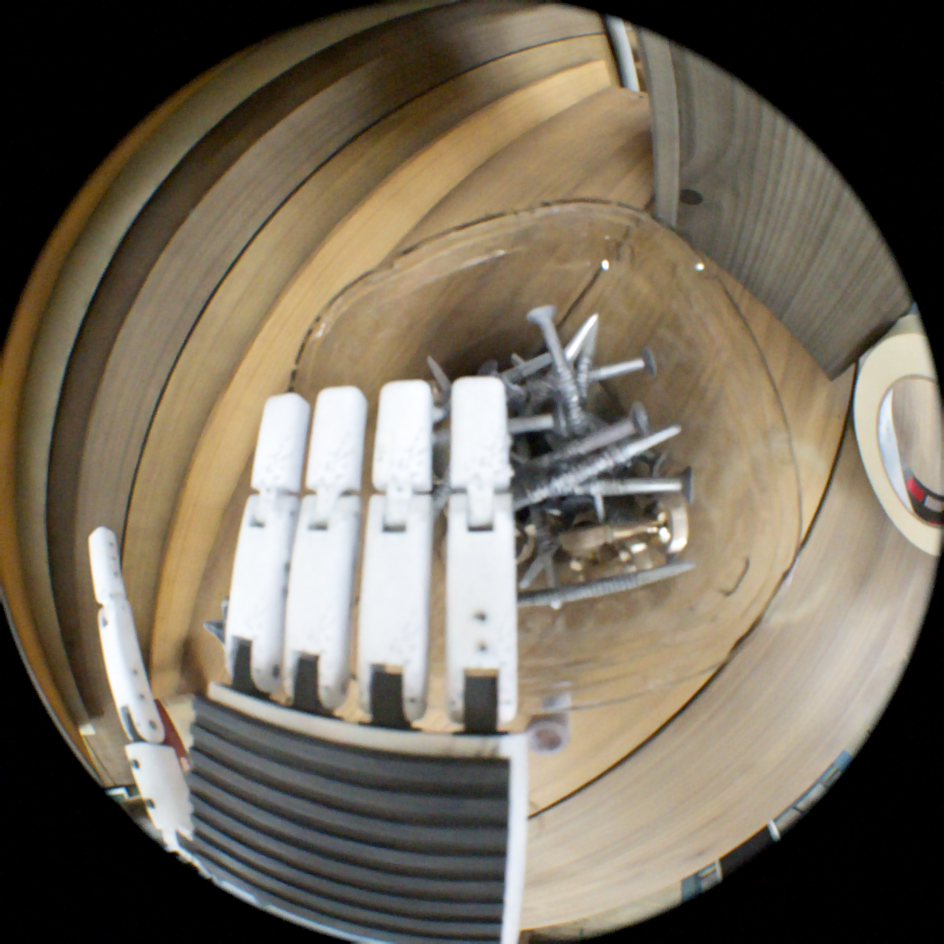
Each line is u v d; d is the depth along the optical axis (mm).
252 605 71
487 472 83
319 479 85
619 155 170
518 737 53
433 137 179
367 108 127
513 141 210
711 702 109
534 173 194
